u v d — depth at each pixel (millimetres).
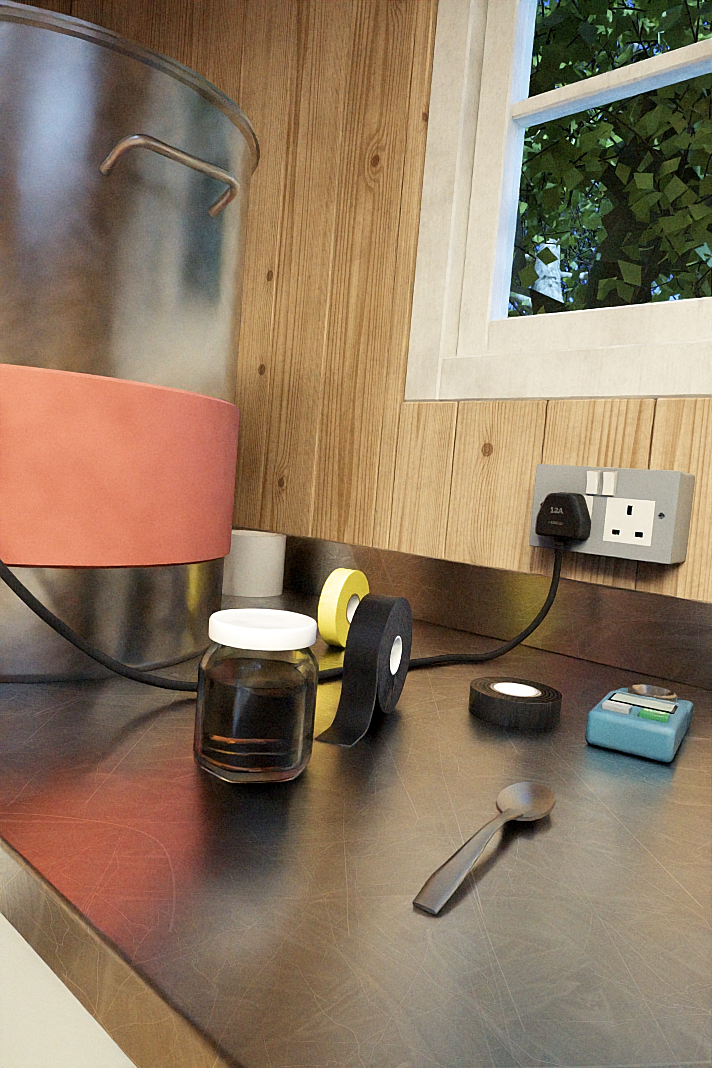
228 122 591
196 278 574
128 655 561
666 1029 231
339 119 1012
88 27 493
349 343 998
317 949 256
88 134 505
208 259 585
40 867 293
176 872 298
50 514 513
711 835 372
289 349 1080
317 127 1042
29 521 509
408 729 495
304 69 1061
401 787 399
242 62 1159
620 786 426
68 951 269
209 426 601
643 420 725
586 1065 214
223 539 649
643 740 473
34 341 504
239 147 614
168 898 279
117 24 1422
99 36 498
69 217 504
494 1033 224
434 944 265
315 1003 230
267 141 1116
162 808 352
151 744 431
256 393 1131
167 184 543
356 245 990
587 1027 229
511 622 810
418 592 898
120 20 1414
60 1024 329
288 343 1082
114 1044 297
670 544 666
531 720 515
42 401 505
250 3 1145
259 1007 226
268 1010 225
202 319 586
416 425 919
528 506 811
